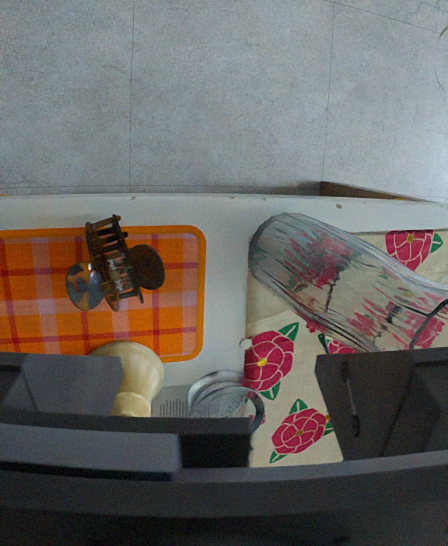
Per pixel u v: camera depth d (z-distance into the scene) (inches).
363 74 43.30
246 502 1.97
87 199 11.47
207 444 2.51
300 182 45.41
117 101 36.71
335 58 41.67
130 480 2.22
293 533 2.00
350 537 2.06
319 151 44.86
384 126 46.37
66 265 11.76
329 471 2.37
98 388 5.36
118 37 34.64
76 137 36.66
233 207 12.94
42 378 3.56
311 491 2.02
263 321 14.64
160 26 35.41
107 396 5.79
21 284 11.50
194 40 36.83
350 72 42.75
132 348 12.97
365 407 4.32
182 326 13.63
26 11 31.39
